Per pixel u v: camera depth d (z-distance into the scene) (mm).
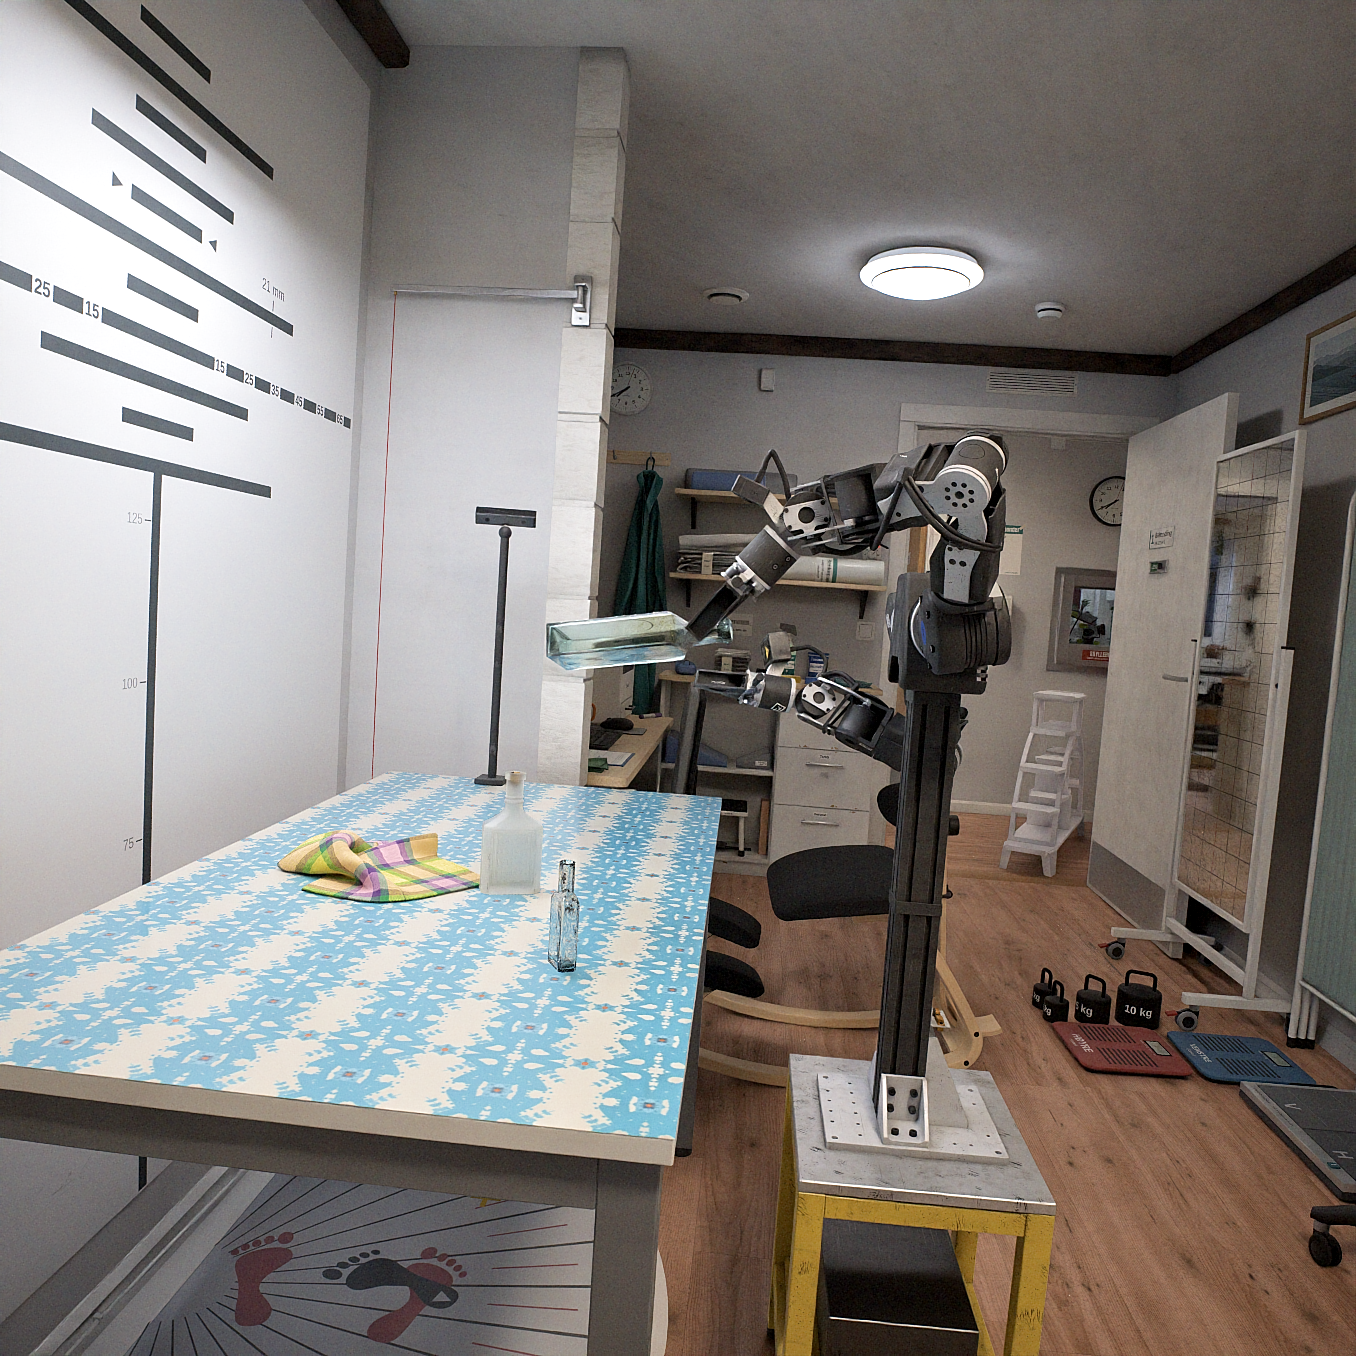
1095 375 4477
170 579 1616
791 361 4581
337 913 1238
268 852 1488
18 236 1227
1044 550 6115
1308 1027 2919
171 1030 889
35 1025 877
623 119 2282
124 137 1411
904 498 1084
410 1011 968
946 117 2446
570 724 2334
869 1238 1501
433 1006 984
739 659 4463
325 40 1993
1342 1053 2844
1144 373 4427
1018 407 4513
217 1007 944
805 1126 1388
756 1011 2893
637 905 1356
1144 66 2147
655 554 4553
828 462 4598
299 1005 963
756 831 4695
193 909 1213
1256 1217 2039
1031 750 6200
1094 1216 2017
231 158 1693
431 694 2365
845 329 4386
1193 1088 2620
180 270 1575
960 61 2189
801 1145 1337
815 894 2462
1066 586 6081
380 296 2313
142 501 1527
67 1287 1462
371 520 2349
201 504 1690
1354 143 2398
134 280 1463
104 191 1379
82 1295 1499
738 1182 2069
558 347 2287
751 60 2249
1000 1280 1801
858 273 3643
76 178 1321
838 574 4343
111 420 1438
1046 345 4405
